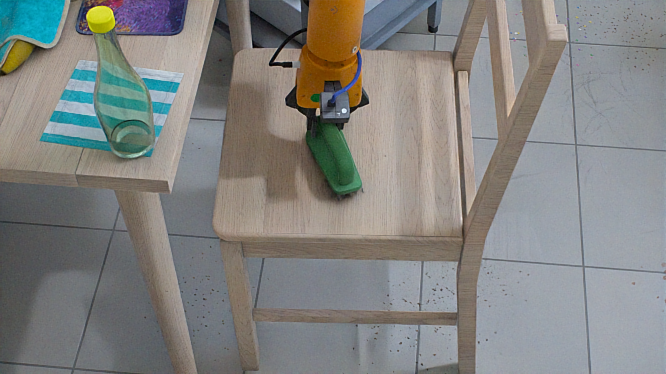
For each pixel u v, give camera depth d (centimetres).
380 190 161.6
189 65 138.2
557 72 240.1
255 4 229.6
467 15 171.6
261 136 169.1
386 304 201.3
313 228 157.2
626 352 193.8
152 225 144.9
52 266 208.2
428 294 202.6
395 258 161.6
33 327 199.3
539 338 196.0
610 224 212.5
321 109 146.9
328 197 160.9
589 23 250.4
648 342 195.1
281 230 157.0
